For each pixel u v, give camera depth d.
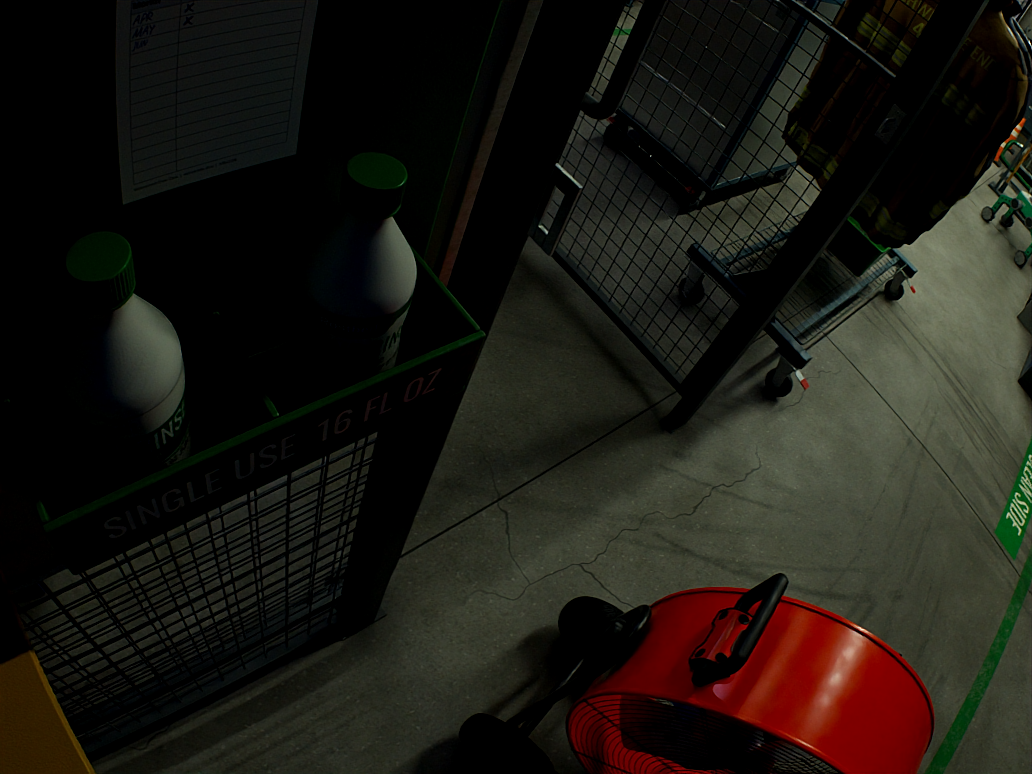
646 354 2.056
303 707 1.298
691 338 2.315
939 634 1.857
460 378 0.490
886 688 0.850
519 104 0.484
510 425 1.887
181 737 1.168
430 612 1.512
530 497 1.770
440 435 0.856
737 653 0.818
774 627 0.941
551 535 1.721
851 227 2.446
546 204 0.675
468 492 1.728
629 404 2.056
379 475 0.877
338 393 0.403
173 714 1.105
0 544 0.420
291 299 0.455
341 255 0.369
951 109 1.531
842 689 0.840
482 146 0.467
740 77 2.289
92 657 1.195
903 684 0.864
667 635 1.034
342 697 1.337
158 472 0.339
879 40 1.601
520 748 1.182
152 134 0.285
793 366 2.134
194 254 0.364
